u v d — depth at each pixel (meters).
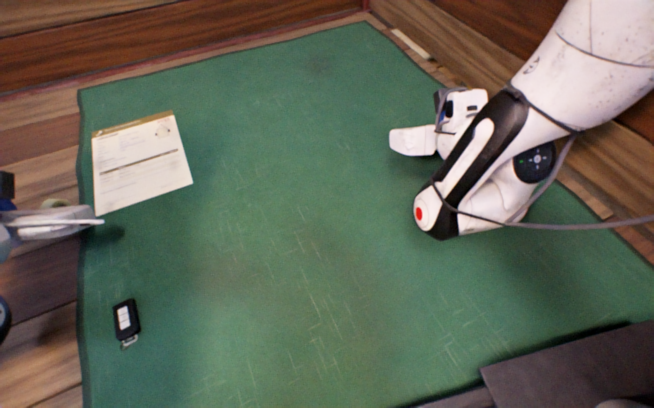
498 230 0.592
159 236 0.599
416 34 0.932
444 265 0.553
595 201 0.627
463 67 0.815
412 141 0.560
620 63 0.255
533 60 0.311
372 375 0.455
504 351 0.470
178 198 0.651
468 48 0.778
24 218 0.444
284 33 1.048
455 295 0.521
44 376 0.464
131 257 0.574
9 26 0.752
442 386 0.446
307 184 0.666
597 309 0.504
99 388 0.452
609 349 0.427
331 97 0.839
